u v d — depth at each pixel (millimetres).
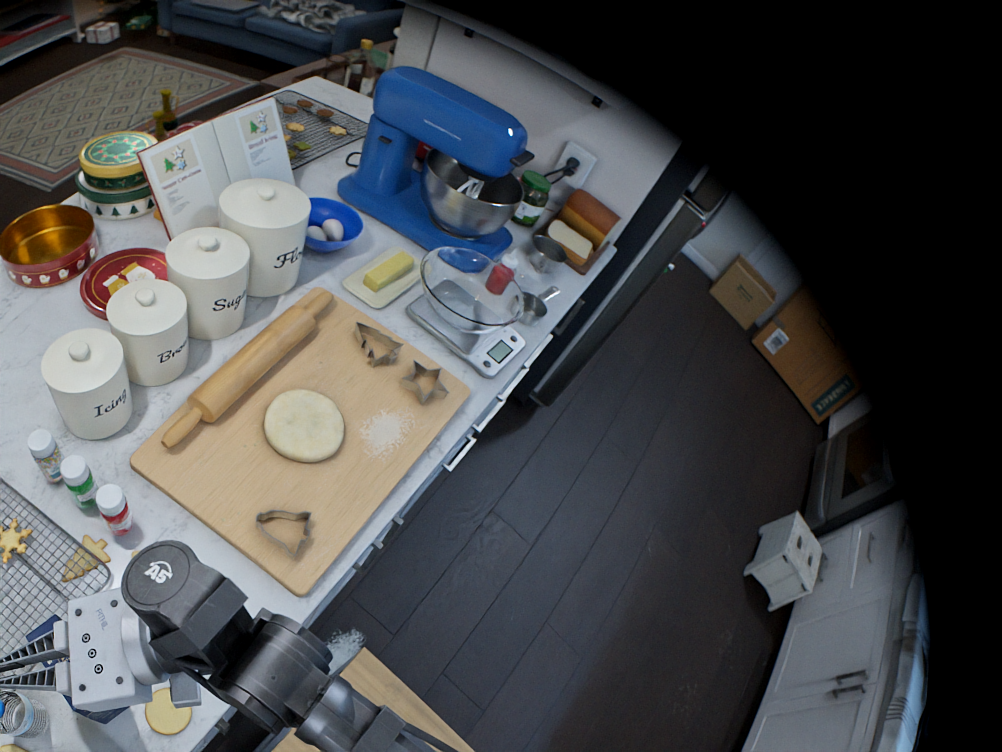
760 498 1967
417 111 741
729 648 1869
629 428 1981
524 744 1814
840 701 1266
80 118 2203
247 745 1806
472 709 1826
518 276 1028
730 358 2079
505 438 1954
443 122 732
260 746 1672
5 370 975
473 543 1897
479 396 979
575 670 1847
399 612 1863
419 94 703
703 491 1956
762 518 1954
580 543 1907
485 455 1942
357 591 1869
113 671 515
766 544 1817
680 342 2070
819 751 1278
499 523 1908
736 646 1871
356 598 1866
